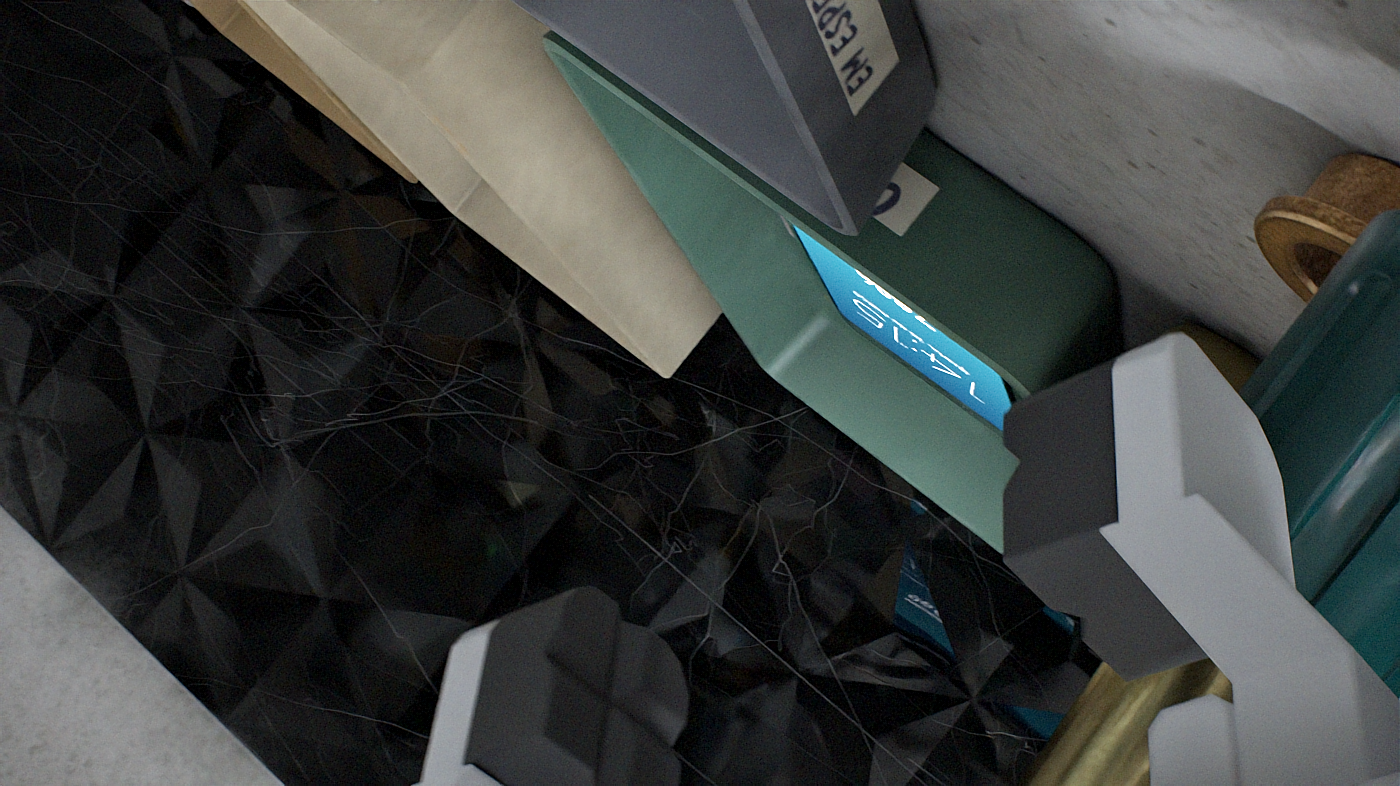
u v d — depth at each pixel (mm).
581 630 176
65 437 677
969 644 581
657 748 179
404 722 618
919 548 593
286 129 688
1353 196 240
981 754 571
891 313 471
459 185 623
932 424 586
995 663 578
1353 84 230
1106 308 366
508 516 628
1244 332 340
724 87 358
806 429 612
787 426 613
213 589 648
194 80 704
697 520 612
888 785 576
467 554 628
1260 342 338
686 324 580
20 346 691
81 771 649
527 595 619
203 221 687
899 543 595
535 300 647
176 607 649
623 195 511
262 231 679
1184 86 266
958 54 321
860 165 325
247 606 642
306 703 627
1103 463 142
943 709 578
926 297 357
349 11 428
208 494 657
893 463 587
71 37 723
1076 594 145
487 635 181
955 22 309
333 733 623
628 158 450
